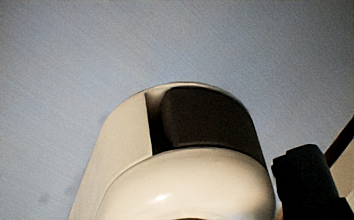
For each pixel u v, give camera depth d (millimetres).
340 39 298
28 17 192
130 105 111
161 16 224
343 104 330
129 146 105
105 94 227
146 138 103
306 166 112
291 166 114
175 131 103
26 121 212
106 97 228
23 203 230
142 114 108
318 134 329
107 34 214
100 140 116
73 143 230
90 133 233
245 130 110
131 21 217
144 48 227
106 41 215
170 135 104
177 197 96
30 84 205
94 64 217
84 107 225
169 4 224
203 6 234
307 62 291
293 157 116
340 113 333
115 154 107
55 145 225
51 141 223
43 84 209
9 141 212
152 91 112
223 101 112
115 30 215
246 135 108
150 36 226
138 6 216
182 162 97
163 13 224
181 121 104
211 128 104
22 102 207
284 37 271
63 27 202
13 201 227
